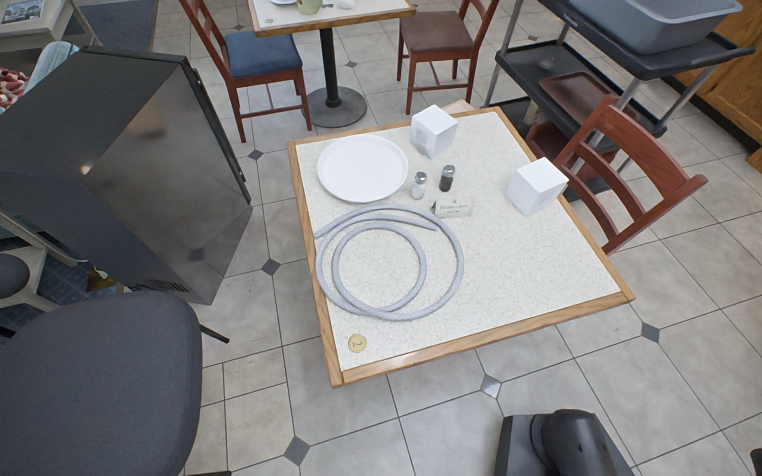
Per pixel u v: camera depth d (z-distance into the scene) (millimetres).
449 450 1284
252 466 1248
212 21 1886
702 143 2239
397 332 778
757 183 2052
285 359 1457
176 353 945
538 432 1156
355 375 725
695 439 1315
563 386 1413
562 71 1773
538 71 1769
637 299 1630
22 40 2099
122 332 970
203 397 1370
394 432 1314
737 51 1097
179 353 949
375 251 893
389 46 2823
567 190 1793
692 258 1759
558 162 1280
